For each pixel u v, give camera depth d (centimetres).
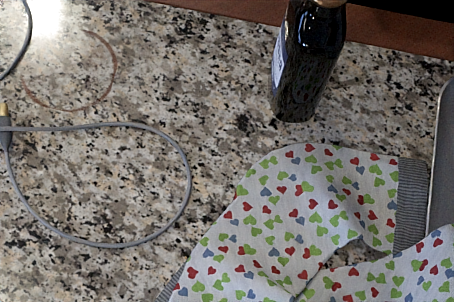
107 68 62.8
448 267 53.7
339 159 59.7
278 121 61.2
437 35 63.5
